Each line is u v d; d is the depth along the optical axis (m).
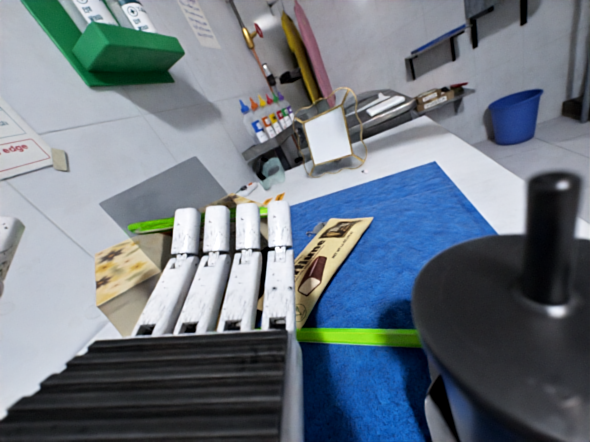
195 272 0.127
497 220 0.191
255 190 0.712
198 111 0.714
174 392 0.055
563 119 1.746
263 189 0.674
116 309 0.168
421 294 0.053
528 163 1.506
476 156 0.289
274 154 1.133
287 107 1.115
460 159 0.301
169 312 0.102
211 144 0.730
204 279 0.112
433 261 0.060
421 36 1.761
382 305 0.169
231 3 1.048
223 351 0.068
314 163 0.511
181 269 0.119
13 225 0.100
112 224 0.425
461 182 0.258
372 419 0.117
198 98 0.730
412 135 0.469
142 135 0.524
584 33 1.536
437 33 1.727
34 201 0.341
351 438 0.115
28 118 0.358
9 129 0.336
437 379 0.089
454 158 0.310
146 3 0.635
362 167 0.446
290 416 0.054
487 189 0.228
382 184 0.336
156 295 0.108
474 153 0.298
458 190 0.242
